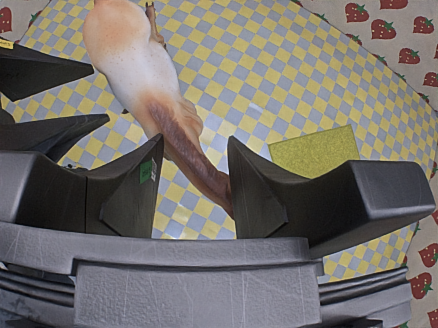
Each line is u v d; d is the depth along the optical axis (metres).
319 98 0.609
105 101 0.542
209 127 0.565
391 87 0.651
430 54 0.499
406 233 0.607
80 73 0.168
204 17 0.595
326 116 0.606
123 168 0.079
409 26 0.472
